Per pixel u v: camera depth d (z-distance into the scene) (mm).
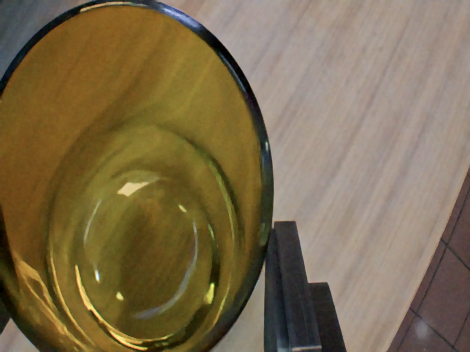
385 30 255
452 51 262
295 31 244
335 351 68
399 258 224
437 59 258
